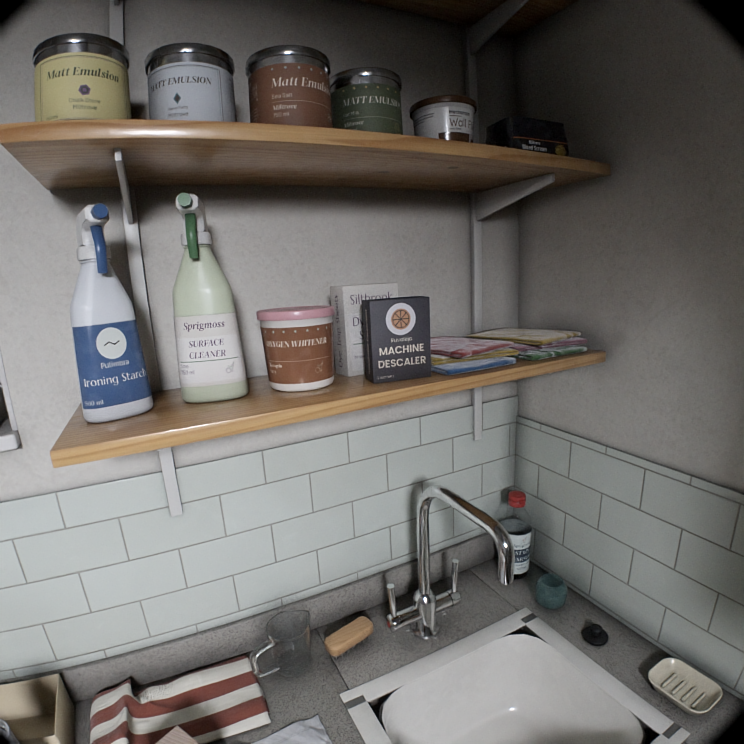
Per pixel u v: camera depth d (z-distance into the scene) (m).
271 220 0.657
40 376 0.560
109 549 0.631
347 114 0.544
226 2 0.568
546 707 0.724
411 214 0.756
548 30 0.705
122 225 0.572
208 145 0.425
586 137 0.689
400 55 0.694
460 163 0.567
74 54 0.374
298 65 0.464
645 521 0.690
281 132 0.434
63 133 0.352
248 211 0.641
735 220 0.511
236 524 0.712
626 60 0.594
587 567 0.813
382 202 0.729
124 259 0.581
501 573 0.551
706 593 0.599
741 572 0.548
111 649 0.655
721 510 0.572
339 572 0.817
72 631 0.623
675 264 0.597
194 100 0.444
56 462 0.398
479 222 0.806
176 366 0.636
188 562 0.688
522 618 0.793
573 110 0.700
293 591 0.781
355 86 0.532
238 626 0.736
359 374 0.642
